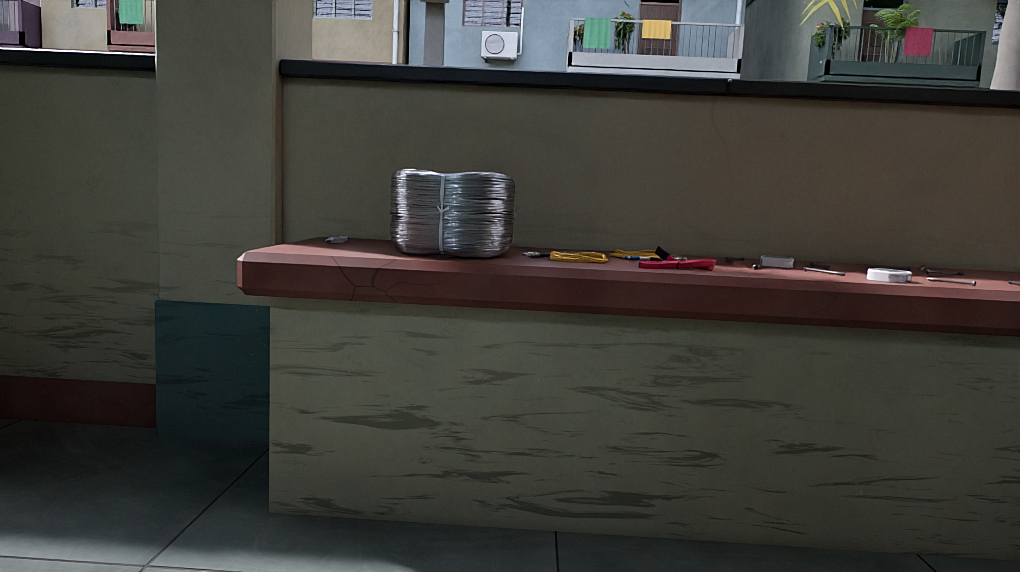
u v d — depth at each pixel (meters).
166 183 1.487
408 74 1.458
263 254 1.122
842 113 1.462
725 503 1.184
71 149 1.536
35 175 1.547
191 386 1.535
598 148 1.491
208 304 1.512
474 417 1.183
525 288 1.102
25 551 1.058
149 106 1.518
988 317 1.079
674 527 1.193
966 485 1.164
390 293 1.111
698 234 1.506
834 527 1.182
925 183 1.474
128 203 1.546
